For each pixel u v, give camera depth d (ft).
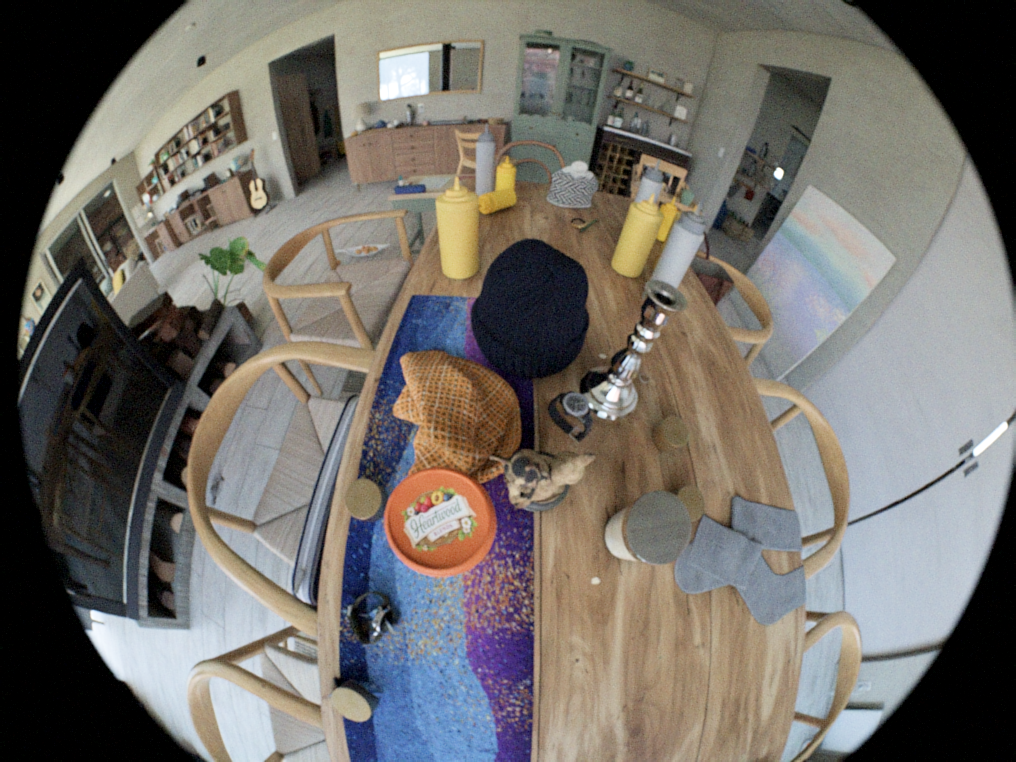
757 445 1.443
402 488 0.848
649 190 2.290
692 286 2.385
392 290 3.506
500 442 1.341
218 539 0.927
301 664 1.021
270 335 4.715
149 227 6.143
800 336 4.486
